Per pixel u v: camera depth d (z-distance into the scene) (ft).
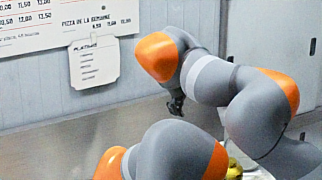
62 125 7.273
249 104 4.612
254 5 8.250
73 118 7.316
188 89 5.187
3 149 6.983
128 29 7.370
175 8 7.656
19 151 7.103
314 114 9.698
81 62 7.193
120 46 7.450
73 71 7.164
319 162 4.703
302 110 9.590
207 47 8.165
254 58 8.625
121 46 7.457
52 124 7.196
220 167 4.474
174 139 4.347
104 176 5.493
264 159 4.673
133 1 7.257
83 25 7.034
